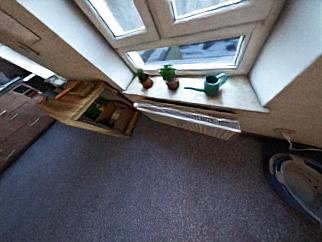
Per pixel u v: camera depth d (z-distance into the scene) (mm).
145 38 585
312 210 417
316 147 629
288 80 311
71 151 1236
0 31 673
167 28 492
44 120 1639
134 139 1095
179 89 697
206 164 767
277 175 483
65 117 636
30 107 1510
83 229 717
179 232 587
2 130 1297
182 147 899
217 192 652
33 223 832
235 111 574
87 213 773
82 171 1018
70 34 536
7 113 1333
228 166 722
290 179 517
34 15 423
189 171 768
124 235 642
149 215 670
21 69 1716
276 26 357
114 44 717
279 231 501
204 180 709
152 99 864
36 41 628
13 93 1377
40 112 1601
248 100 495
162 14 445
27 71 1698
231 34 444
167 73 593
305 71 266
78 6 567
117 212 727
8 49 1417
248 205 582
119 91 978
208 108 656
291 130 549
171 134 1012
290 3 298
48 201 916
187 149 876
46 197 945
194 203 648
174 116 636
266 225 523
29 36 586
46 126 1713
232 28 423
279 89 349
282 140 698
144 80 764
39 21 447
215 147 825
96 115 1436
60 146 1350
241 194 617
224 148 803
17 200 1008
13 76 1642
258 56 478
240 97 519
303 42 262
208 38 491
